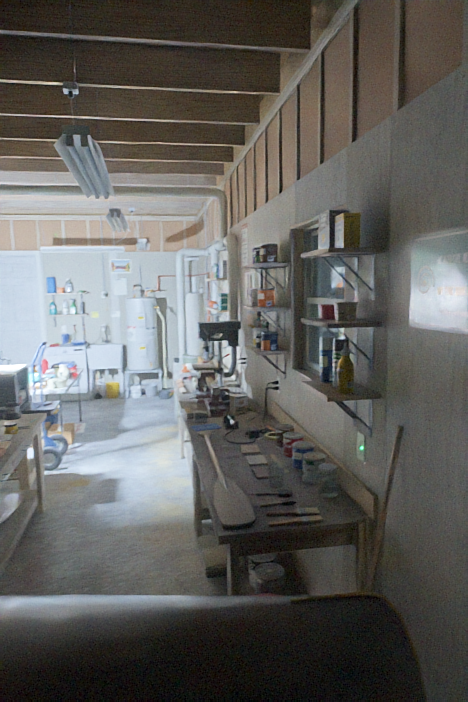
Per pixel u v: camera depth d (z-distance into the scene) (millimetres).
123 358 8967
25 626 1273
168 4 2491
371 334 2034
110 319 8845
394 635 1399
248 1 2553
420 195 1640
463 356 1447
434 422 1610
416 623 1773
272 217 3561
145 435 6362
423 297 1642
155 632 1256
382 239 1916
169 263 8901
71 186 4988
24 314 8716
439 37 1534
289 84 3034
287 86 3077
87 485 4788
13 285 8628
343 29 2248
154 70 3085
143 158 4870
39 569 3373
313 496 2288
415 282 1687
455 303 1472
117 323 8874
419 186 1644
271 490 2362
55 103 3568
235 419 3618
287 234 3200
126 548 3624
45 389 5609
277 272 3483
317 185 2611
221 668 1206
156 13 2487
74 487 4745
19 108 3533
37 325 8761
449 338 1512
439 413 1580
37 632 1250
